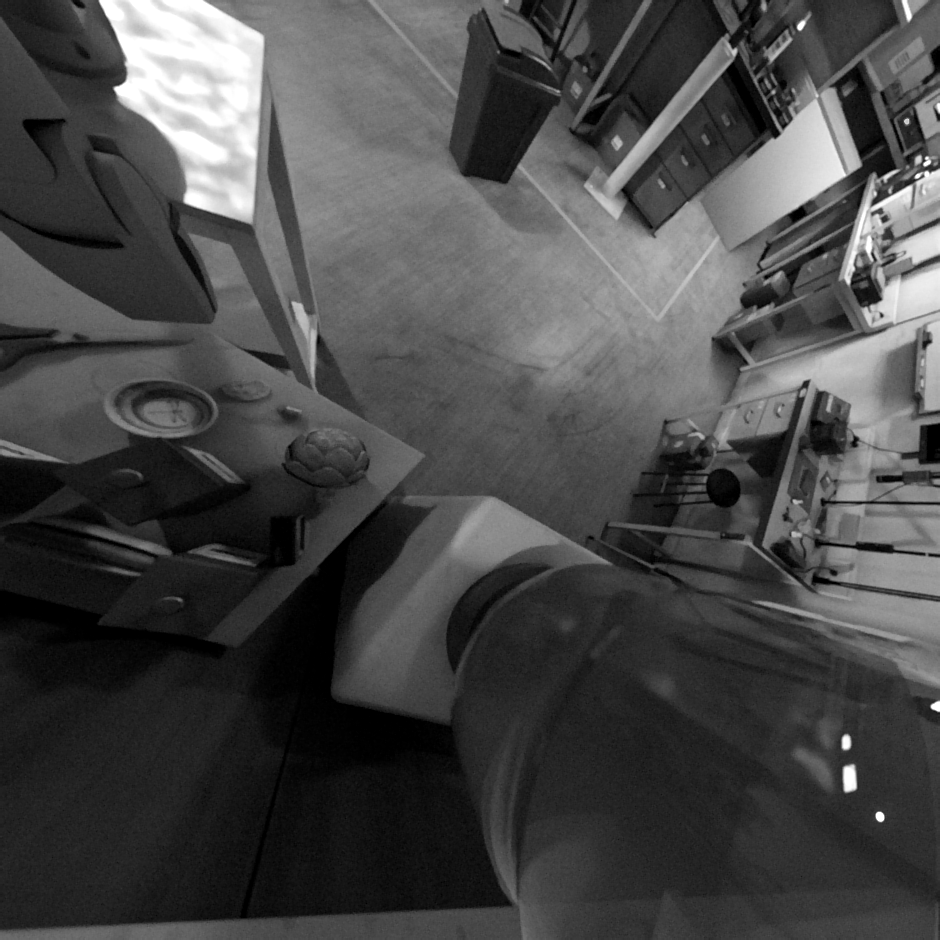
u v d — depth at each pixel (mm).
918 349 1656
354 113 1320
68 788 184
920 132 2858
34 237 182
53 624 292
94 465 241
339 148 1273
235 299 789
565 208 1888
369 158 1330
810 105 2072
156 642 329
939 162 2180
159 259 204
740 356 2783
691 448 1909
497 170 1589
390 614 310
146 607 246
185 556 269
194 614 258
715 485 1499
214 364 364
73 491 302
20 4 276
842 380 1944
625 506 1857
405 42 1477
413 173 1422
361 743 325
